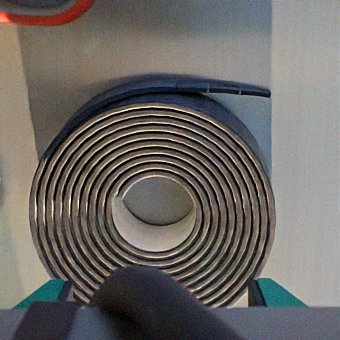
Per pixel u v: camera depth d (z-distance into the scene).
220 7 0.328
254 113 0.338
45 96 0.341
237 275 0.325
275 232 0.352
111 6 0.330
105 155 0.319
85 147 0.314
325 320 0.118
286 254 0.354
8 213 0.355
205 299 0.329
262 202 0.317
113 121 0.311
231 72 0.334
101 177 0.317
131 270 0.113
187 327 0.091
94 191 0.319
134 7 0.329
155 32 0.332
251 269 0.324
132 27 0.332
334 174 0.343
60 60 0.337
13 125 0.345
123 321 0.118
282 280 0.357
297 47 0.330
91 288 0.331
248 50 0.332
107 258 0.327
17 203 0.354
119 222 0.330
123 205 0.348
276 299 0.188
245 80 0.335
